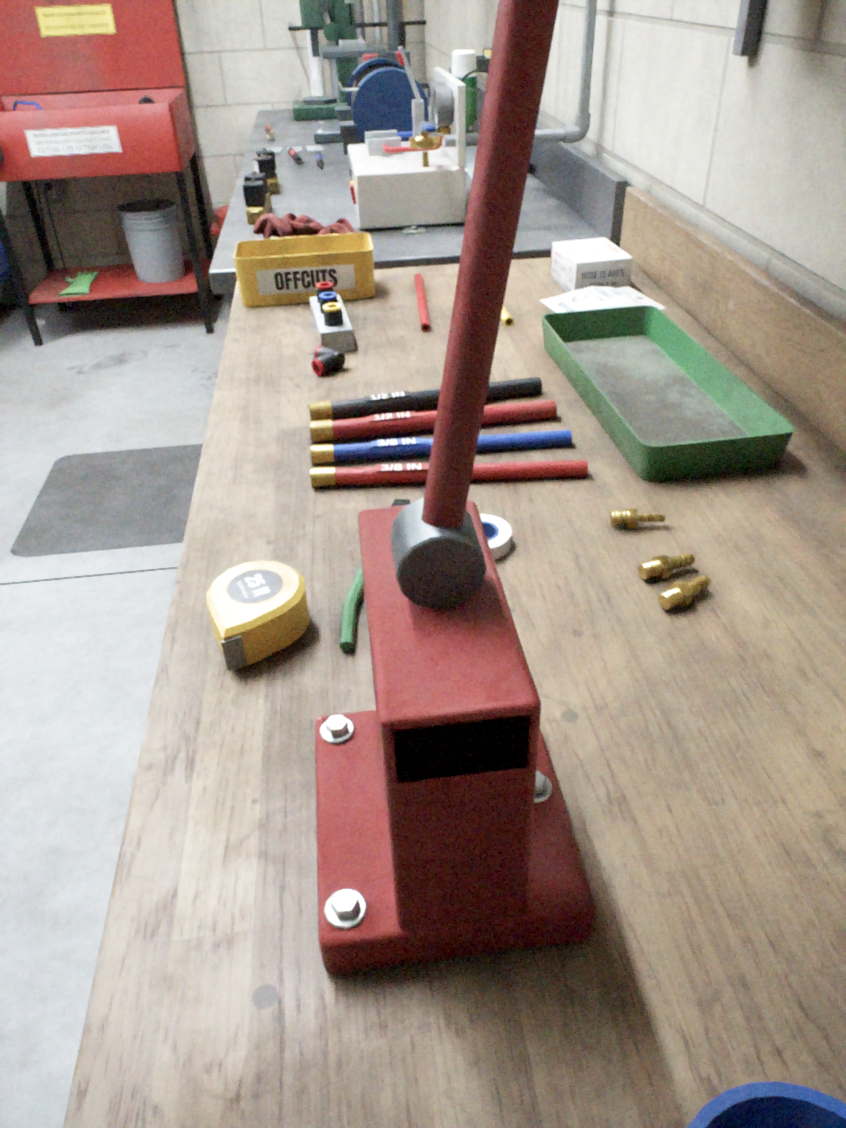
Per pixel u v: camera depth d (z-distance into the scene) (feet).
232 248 4.803
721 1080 1.183
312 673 1.891
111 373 10.920
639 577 2.143
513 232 0.895
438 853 1.158
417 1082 1.193
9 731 5.783
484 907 1.252
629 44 4.319
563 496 2.477
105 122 10.286
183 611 2.090
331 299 3.509
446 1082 1.192
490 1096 1.176
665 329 3.308
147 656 6.371
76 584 7.155
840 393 2.617
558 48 5.557
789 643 1.921
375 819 1.445
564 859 1.369
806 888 1.419
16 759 5.573
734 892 1.418
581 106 4.773
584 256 3.891
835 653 1.889
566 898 1.312
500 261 0.904
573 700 1.796
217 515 2.453
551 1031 1.244
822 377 2.707
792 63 2.874
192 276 12.137
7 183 12.343
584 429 2.823
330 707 1.803
